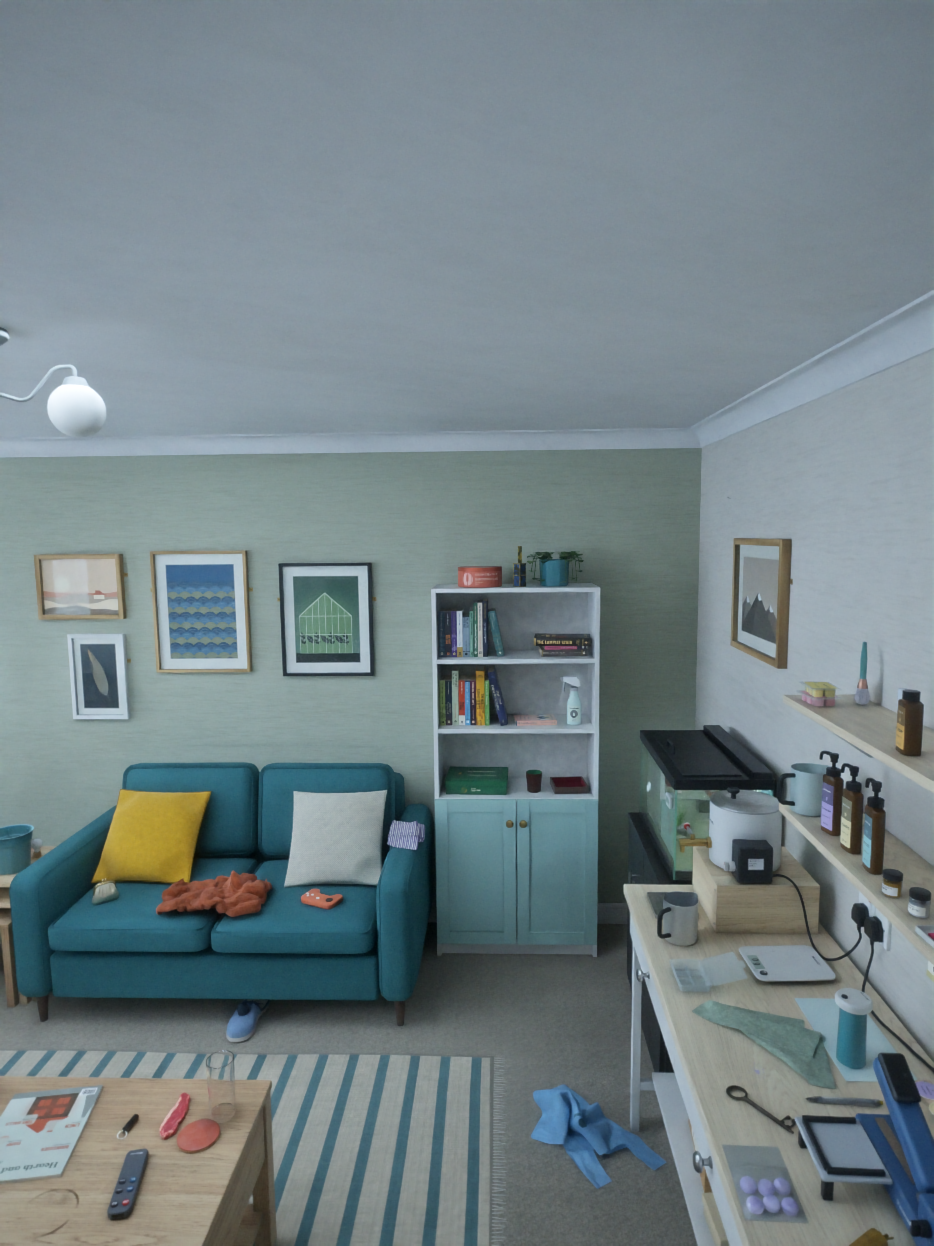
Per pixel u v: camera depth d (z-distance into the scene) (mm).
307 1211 2125
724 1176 1291
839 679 2032
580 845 3317
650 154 912
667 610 3506
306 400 2562
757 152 910
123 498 3531
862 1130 1325
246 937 2810
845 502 1990
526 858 3324
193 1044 2831
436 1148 2338
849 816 1649
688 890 2315
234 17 663
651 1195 2168
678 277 1356
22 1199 1646
